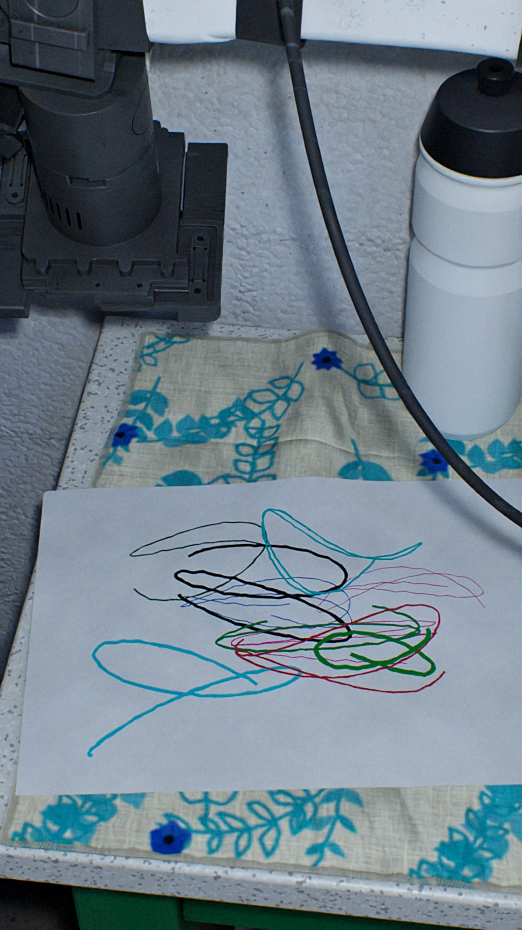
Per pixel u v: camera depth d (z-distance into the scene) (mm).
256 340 1054
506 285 896
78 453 989
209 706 858
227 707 857
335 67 950
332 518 946
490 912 787
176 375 1033
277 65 954
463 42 627
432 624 894
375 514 949
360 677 869
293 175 1009
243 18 640
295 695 862
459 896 784
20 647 889
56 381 1167
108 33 653
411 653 881
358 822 810
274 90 966
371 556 926
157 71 967
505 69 831
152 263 779
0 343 1146
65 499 962
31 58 662
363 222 1029
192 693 863
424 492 961
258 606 904
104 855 801
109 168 724
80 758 837
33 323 1129
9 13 649
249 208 1032
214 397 1019
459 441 991
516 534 938
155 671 874
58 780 829
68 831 809
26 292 798
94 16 642
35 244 781
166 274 775
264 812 815
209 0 636
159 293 790
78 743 844
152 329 1065
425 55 937
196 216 814
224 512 951
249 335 1060
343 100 965
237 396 1018
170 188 793
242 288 1081
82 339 1134
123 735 847
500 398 962
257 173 1012
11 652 887
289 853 799
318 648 883
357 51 940
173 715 854
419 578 914
